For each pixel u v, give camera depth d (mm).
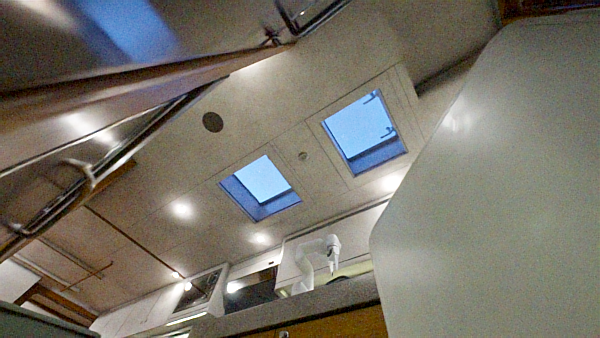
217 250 2563
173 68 219
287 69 1508
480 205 304
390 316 429
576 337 186
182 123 1780
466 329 278
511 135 287
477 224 301
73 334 1083
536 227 234
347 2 531
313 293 878
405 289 408
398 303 416
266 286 2252
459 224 329
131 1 101
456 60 1550
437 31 1475
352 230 1875
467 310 283
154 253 2696
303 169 1904
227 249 2538
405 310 393
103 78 148
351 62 1453
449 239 340
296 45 1430
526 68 291
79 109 136
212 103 1674
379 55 1419
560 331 196
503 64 328
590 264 189
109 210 2374
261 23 312
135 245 2647
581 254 196
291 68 1502
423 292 363
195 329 1105
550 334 202
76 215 2461
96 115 161
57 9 79
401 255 446
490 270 268
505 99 309
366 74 1482
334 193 2005
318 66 1482
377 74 1476
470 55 1528
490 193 294
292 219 2213
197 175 2034
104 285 3187
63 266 3021
